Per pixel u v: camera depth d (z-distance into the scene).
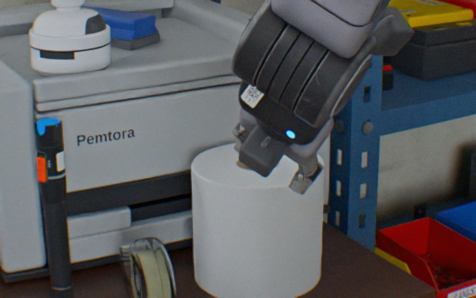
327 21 0.444
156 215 0.892
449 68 1.147
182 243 0.898
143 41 1.010
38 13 1.089
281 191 0.773
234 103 0.898
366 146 1.013
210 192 0.789
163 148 0.870
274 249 0.782
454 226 1.353
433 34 1.125
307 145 0.573
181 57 0.964
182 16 1.155
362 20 0.435
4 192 0.801
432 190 1.619
